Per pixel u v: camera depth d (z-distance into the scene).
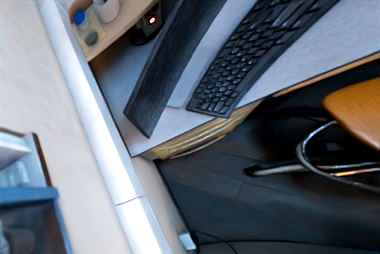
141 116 0.647
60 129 0.425
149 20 0.868
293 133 1.311
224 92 0.757
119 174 0.491
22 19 0.530
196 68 0.818
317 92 1.316
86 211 0.361
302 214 1.266
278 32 0.731
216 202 1.402
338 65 0.693
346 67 0.787
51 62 0.575
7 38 0.409
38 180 0.284
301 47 0.723
